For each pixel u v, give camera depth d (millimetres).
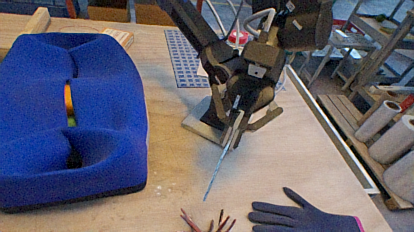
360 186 518
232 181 481
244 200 456
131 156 352
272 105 370
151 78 673
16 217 379
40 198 355
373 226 457
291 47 347
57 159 352
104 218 397
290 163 534
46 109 395
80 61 533
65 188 339
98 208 407
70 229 378
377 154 1541
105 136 347
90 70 533
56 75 501
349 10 3981
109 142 346
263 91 367
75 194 373
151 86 649
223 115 374
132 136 357
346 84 2185
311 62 2542
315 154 564
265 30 296
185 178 470
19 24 737
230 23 2931
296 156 551
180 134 546
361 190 511
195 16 475
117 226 391
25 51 484
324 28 323
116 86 447
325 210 466
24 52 482
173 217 414
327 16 319
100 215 399
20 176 295
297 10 320
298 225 431
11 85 400
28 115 387
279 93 712
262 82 367
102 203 413
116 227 390
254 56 291
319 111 750
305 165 537
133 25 872
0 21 733
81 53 524
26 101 389
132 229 391
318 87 2226
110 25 848
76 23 823
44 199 361
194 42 480
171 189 450
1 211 382
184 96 640
